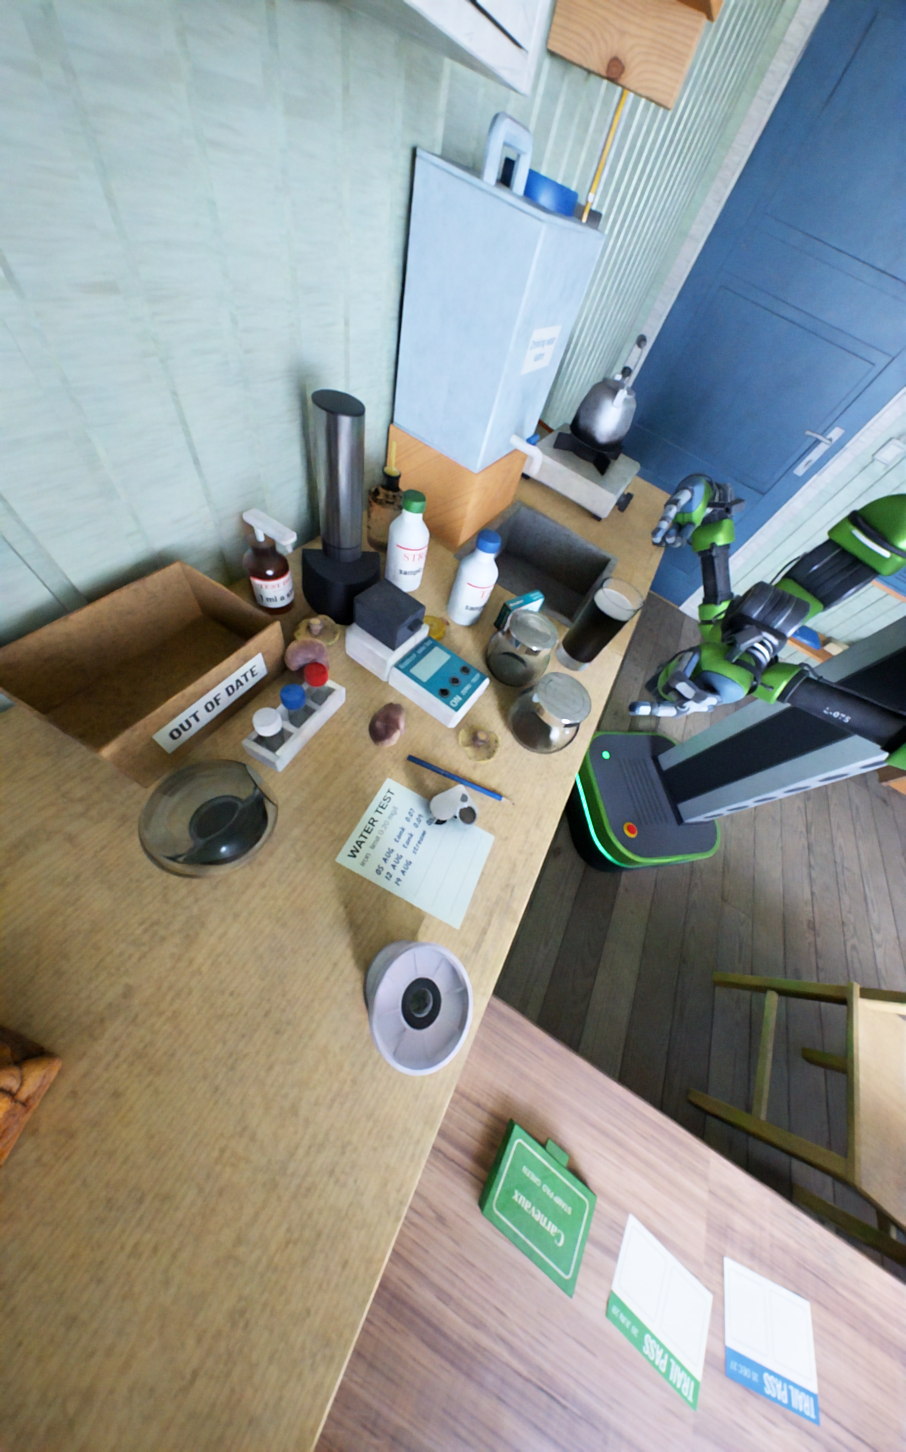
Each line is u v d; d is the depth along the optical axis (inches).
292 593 20.36
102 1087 10.43
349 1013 12.65
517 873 16.66
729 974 48.33
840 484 68.92
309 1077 11.61
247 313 14.52
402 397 23.00
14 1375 8.07
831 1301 16.05
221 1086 11.03
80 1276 8.87
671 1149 17.28
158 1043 11.14
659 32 17.60
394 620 17.53
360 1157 11.03
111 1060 10.73
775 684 28.47
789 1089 45.68
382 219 17.04
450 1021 9.49
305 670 15.87
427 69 15.19
